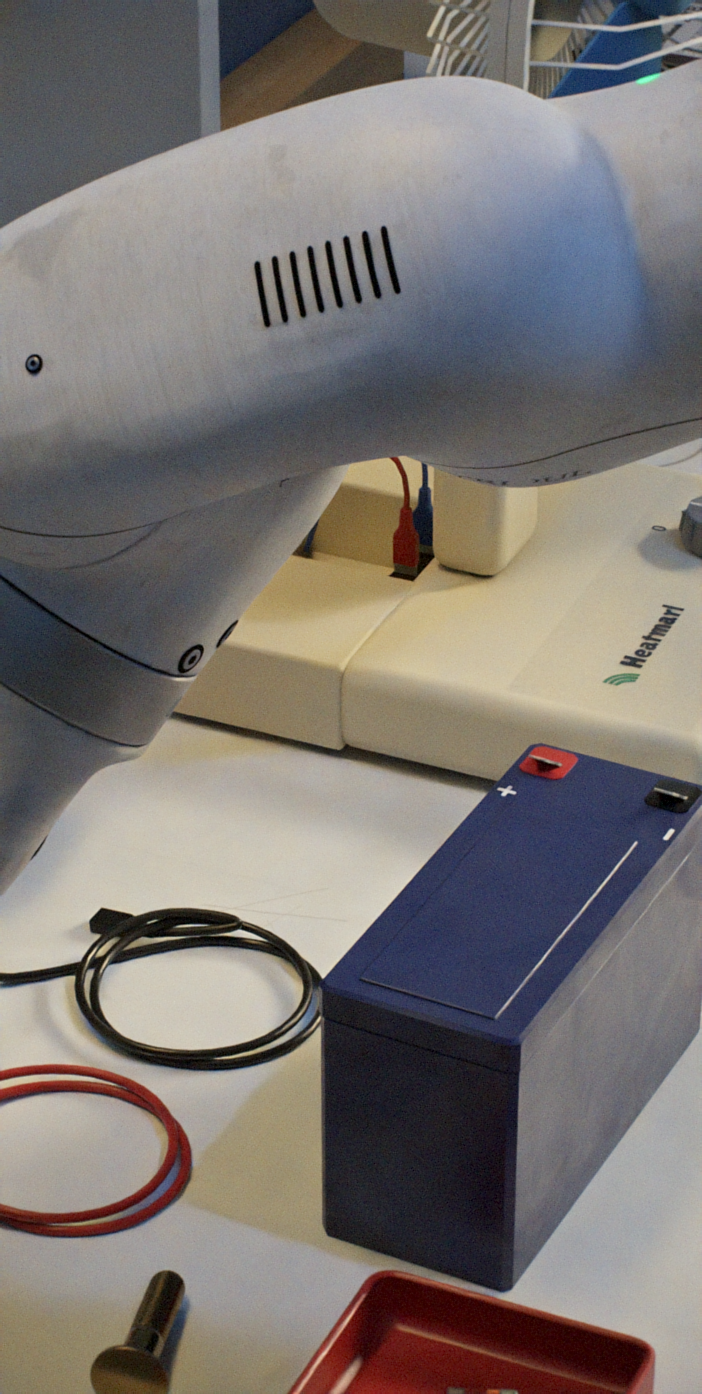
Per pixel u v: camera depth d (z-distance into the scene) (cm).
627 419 78.7
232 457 76.8
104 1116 115.9
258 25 182.7
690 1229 110.9
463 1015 104.6
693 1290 108.5
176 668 85.2
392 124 75.4
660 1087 117.0
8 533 79.9
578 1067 109.0
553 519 141.3
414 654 132.6
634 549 139.2
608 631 134.0
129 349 76.9
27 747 84.3
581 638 133.5
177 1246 110.4
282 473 77.6
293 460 76.9
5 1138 115.0
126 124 151.8
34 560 81.3
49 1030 119.9
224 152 77.0
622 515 141.6
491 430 76.8
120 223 77.6
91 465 77.7
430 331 74.7
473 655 132.5
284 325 75.4
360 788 132.4
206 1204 112.1
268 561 85.4
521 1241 108.2
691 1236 110.6
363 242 74.6
